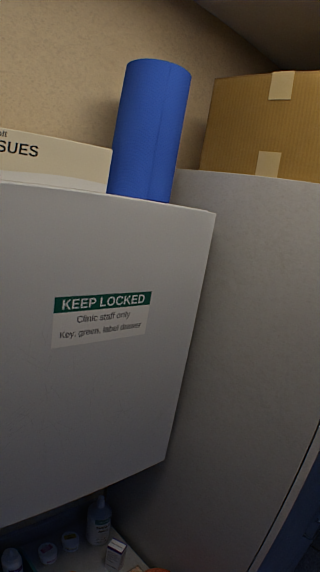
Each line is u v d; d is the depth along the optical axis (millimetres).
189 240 584
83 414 536
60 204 409
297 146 571
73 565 817
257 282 603
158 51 705
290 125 576
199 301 705
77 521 971
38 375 458
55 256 426
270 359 588
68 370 491
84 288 471
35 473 500
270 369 588
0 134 403
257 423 609
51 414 492
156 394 648
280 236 565
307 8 639
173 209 539
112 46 630
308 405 535
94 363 522
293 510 579
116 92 675
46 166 455
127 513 946
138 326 562
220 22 792
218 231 661
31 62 539
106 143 701
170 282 583
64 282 446
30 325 429
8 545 801
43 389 470
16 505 490
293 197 542
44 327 444
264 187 581
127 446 638
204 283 693
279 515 573
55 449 516
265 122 610
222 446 672
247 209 610
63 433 518
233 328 645
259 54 930
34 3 497
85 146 481
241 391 635
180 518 773
